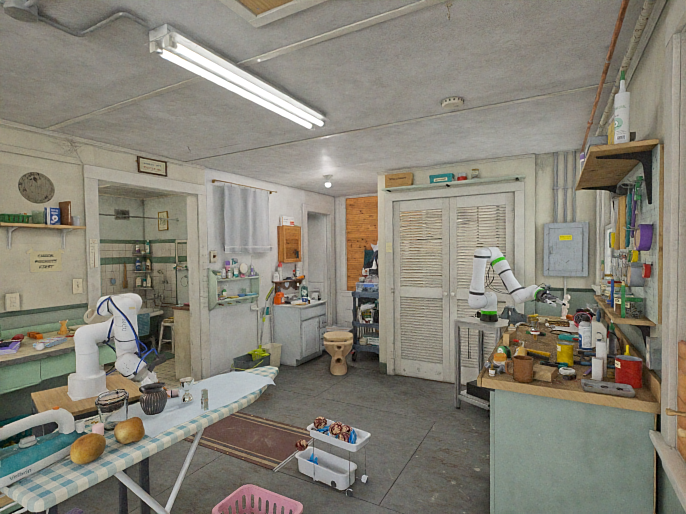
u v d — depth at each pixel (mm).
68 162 2933
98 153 3135
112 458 1106
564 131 3017
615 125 1526
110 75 1963
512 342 2259
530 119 2724
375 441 2949
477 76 2032
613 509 1494
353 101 2350
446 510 2159
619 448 1478
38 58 1783
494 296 3372
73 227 2837
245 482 2448
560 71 1988
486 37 1658
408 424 3228
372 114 2580
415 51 1767
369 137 3105
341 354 4535
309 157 3741
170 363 5105
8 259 2620
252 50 1738
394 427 3177
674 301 1263
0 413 2585
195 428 1312
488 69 1955
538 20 1539
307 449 2651
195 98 2271
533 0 1414
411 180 4241
